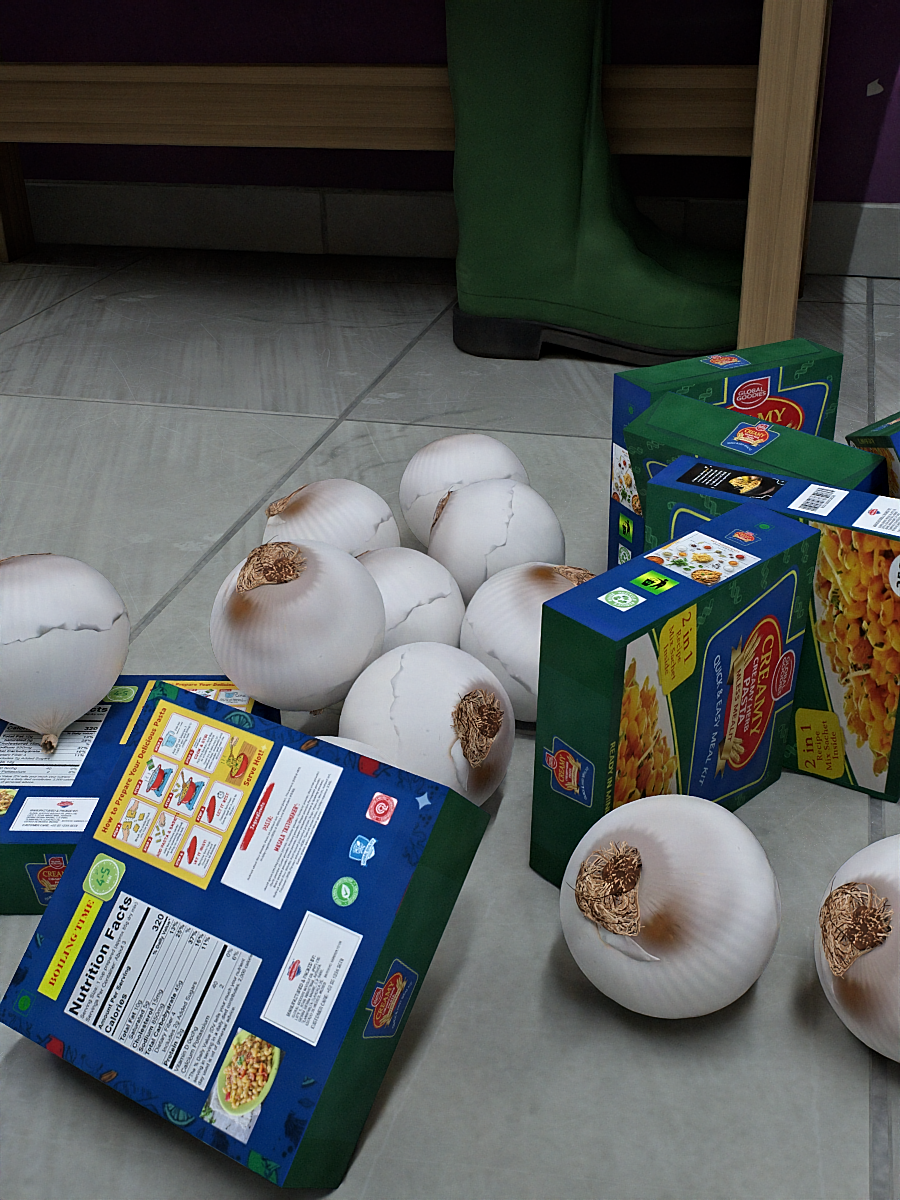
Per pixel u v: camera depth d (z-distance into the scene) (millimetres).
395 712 553
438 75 1152
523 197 1104
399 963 426
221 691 627
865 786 603
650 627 487
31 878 539
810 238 1372
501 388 1104
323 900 428
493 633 625
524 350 1161
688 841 458
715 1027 485
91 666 576
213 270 1475
